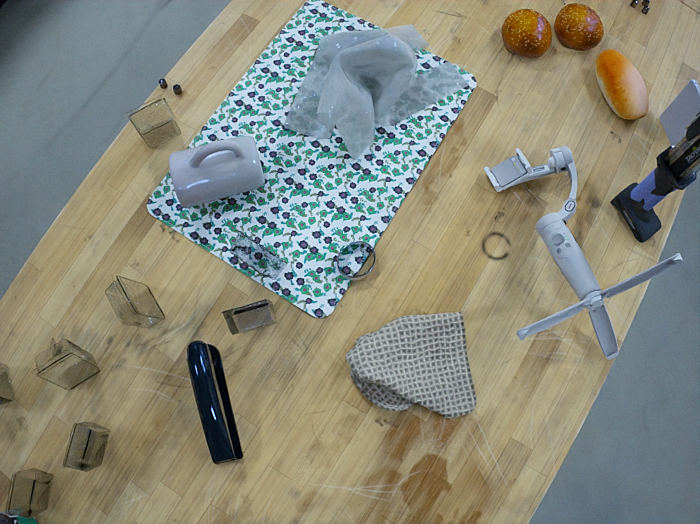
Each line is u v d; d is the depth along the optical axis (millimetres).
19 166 1859
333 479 842
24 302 914
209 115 1002
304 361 889
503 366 886
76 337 899
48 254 936
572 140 988
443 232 943
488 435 858
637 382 1659
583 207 955
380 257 932
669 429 1618
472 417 866
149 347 895
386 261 931
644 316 1713
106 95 1927
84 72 1956
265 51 1034
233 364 888
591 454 1605
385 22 1054
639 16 1069
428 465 847
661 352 1682
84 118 1904
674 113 949
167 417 866
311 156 976
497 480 840
